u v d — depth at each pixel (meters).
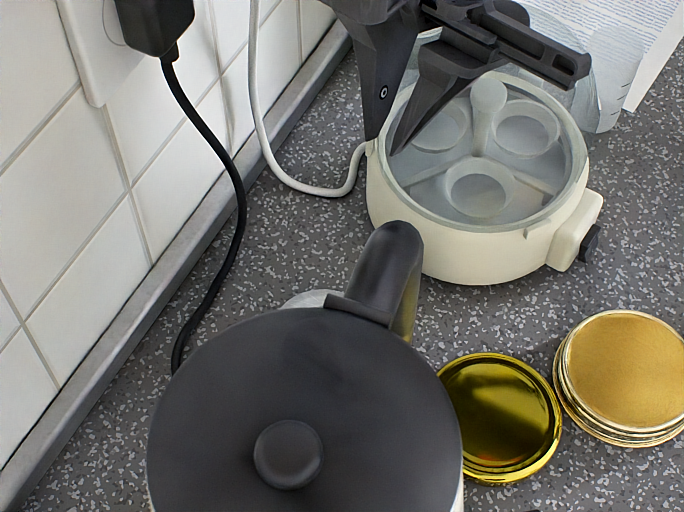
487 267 0.630
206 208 0.666
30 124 0.461
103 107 0.513
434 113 0.538
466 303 0.651
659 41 0.777
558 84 0.475
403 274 0.426
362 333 0.390
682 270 0.665
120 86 0.520
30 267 0.512
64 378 0.596
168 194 0.624
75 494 0.582
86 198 0.535
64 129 0.489
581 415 0.595
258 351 0.384
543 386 0.607
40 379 0.570
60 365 0.585
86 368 0.601
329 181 0.705
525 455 0.583
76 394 0.592
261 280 0.661
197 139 0.630
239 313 0.647
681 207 0.693
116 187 0.560
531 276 0.662
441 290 0.656
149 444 0.368
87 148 0.515
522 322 0.643
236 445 0.362
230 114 0.660
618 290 0.656
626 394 0.596
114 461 0.593
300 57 0.732
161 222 0.631
